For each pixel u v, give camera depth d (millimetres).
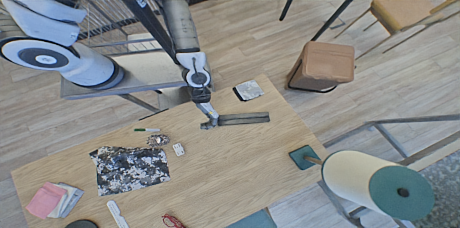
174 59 497
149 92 1408
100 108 1363
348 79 966
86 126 1321
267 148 571
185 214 513
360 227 965
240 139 578
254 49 1536
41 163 548
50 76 1437
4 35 278
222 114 602
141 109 1365
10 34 281
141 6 290
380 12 1127
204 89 377
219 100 617
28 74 1439
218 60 1500
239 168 551
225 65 1487
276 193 532
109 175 538
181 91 1252
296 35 1585
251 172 548
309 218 1162
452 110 1395
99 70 433
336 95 1420
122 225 500
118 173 537
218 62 1494
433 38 1594
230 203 522
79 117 1340
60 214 495
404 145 1310
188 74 348
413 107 1398
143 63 530
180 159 557
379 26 1626
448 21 1653
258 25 1612
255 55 1519
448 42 1584
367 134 1330
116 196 524
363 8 1686
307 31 1599
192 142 573
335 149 1294
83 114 1347
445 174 516
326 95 1419
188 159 557
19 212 1151
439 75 1485
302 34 1589
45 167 545
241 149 569
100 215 509
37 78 1430
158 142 556
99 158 527
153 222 506
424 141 1320
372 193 235
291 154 544
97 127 1320
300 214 1168
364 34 1598
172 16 280
